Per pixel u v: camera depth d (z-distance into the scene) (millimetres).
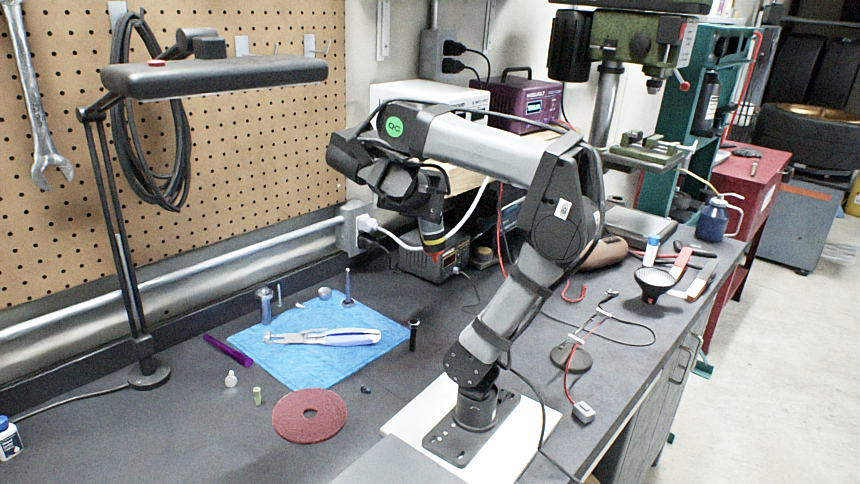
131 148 746
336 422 817
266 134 973
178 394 858
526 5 1523
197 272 943
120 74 390
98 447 748
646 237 1459
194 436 780
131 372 880
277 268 1127
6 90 656
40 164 687
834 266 3652
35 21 656
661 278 1178
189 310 997
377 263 1313
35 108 666
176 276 913
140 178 778
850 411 2283
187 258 957
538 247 618
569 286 1264
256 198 1001
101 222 798
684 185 2300
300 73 488
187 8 794
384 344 1008
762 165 2495
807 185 3342
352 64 1106
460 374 769
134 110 784
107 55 732
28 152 696
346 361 955
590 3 1393
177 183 809
